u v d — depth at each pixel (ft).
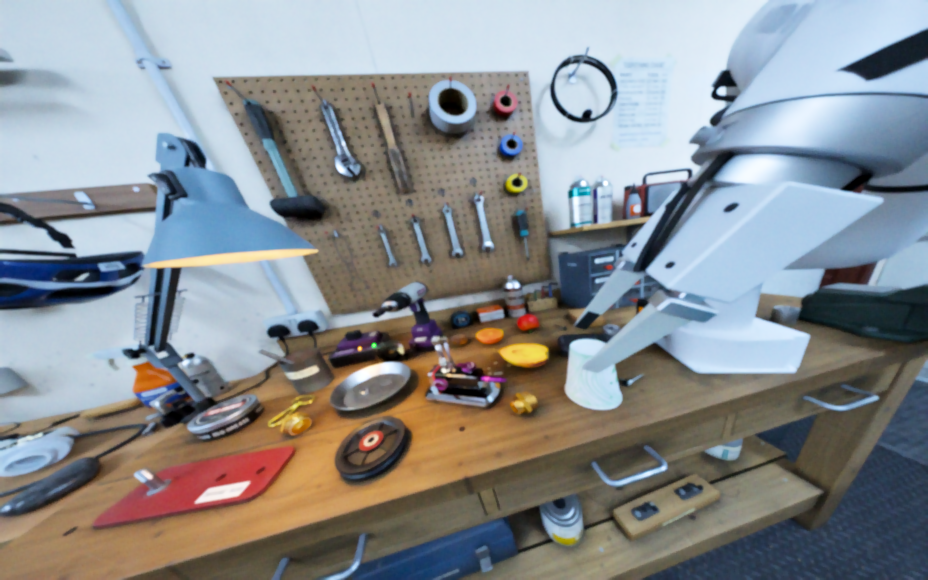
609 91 2.184
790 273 4.004
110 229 1.788
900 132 0.258
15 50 1.431
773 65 0.313
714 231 0.361
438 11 1.763
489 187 2.167
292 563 0.914
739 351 1.096
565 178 2.364
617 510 1.912
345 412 1.248
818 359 1.143
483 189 2.162
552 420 0.994
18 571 0.702
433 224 2.173
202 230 0.609
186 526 0.765
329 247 2.060
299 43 1.669
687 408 0.958
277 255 0.979
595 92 2.162
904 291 1.166
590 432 0.908
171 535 0.744
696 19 2.135
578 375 1.031
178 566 0.673
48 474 1.265
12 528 0.977
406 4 1.715
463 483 0.805
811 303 1.510
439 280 2.359
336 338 2.339
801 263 0.919
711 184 0.402
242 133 1.702
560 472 1.075
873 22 0.241
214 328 2.159
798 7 0.384
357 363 1.846
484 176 2.128
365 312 2.396
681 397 1.022
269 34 1.625
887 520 2.107
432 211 2.135
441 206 2.136
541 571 1.688
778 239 0.321
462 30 1.827
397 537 0.991
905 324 1.210
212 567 0.700
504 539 1.686
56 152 1.602
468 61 1.897
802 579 1.844
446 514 1.007
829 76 0.267
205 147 1.746
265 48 1.643
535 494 1.091
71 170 1.645
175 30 1.533
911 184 0.680
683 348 1.265
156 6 1.485
